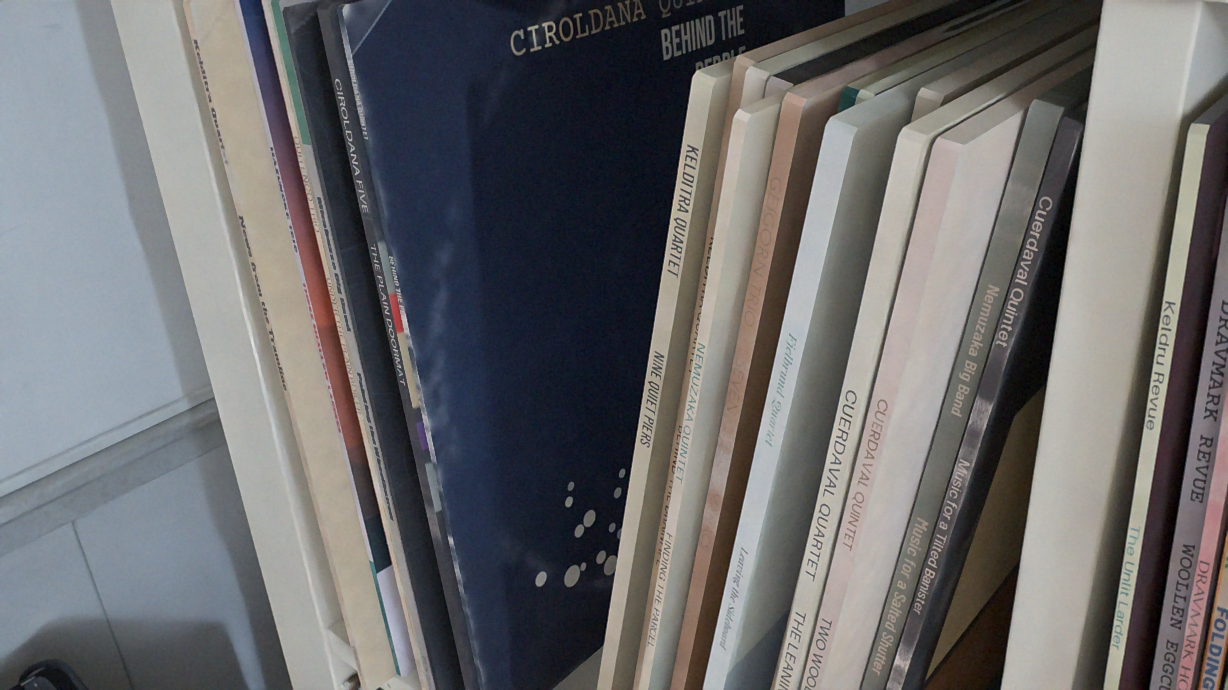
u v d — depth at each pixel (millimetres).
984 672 411
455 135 390
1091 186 209
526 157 419
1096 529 237
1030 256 223
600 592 514
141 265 905
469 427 426
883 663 302
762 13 518
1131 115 199
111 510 928
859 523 249
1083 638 253
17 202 816
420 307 394
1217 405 220
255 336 470
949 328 236
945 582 282
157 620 993
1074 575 246
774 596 309
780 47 270
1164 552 244
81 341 883
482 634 457
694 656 339
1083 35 261
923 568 275
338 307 413
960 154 198
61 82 817
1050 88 228
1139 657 251
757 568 288
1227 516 221
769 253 254
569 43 424
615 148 457
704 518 307
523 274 431
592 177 450
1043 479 241
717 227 246
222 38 381
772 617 317
